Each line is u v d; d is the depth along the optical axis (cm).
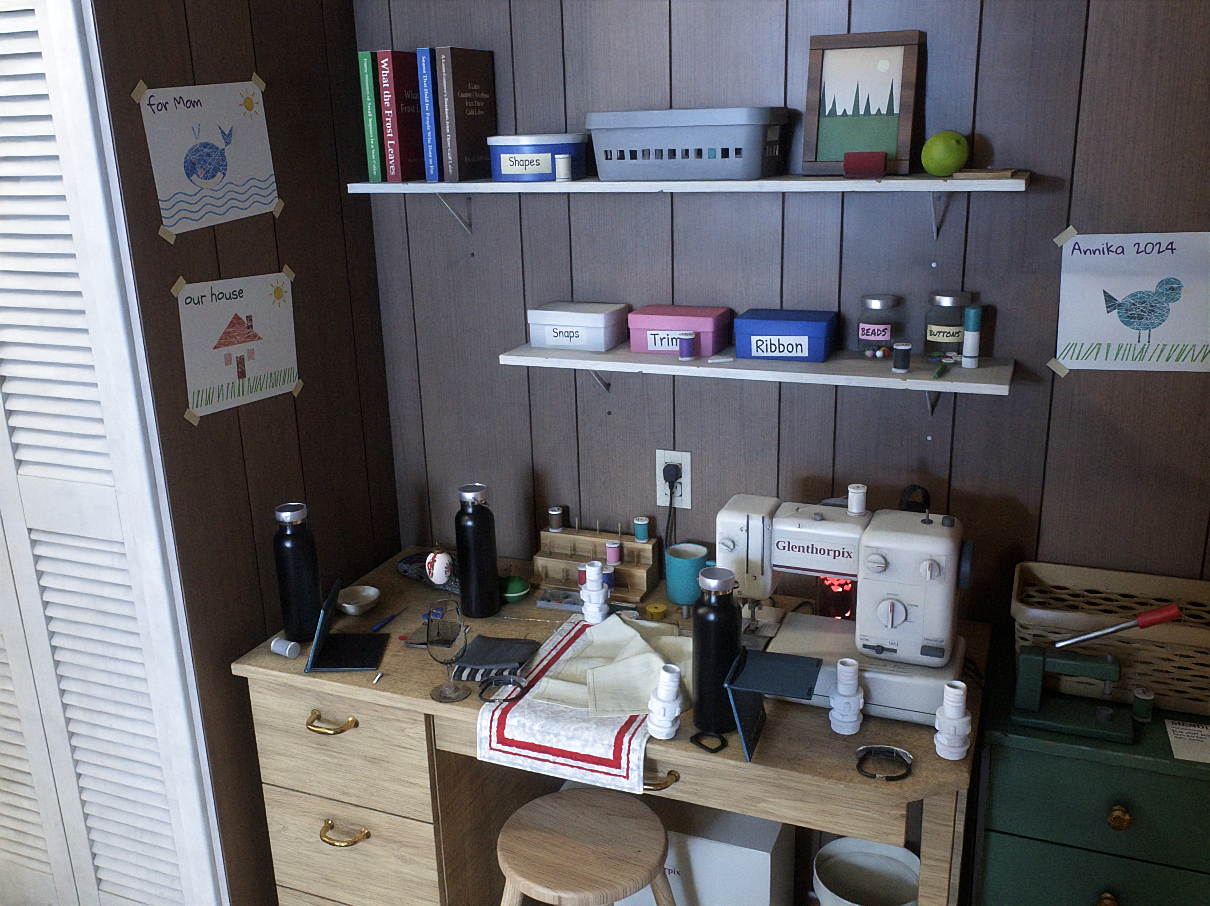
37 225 173.5
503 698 172.2
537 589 213.2
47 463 189.3
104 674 198.4
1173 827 158.2
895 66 170.4
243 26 180.7
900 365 172.2
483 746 169.0
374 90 193.8
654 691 160.1
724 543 166.8
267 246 190.9
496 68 200.3
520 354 194.5
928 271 181.6
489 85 199.3
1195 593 178.0
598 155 179.0
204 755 188.2
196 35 171.3
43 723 208.0
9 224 175.8
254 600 195.7
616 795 196.3
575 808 193.2
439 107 189.8
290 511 188.5
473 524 195.9
